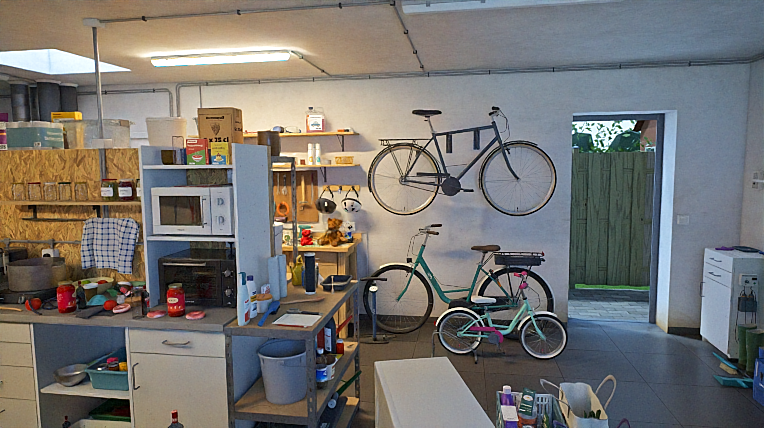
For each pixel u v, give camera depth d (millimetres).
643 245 6258
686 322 4693
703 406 3328
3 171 3256
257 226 2798
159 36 3439
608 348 4372
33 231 3262
